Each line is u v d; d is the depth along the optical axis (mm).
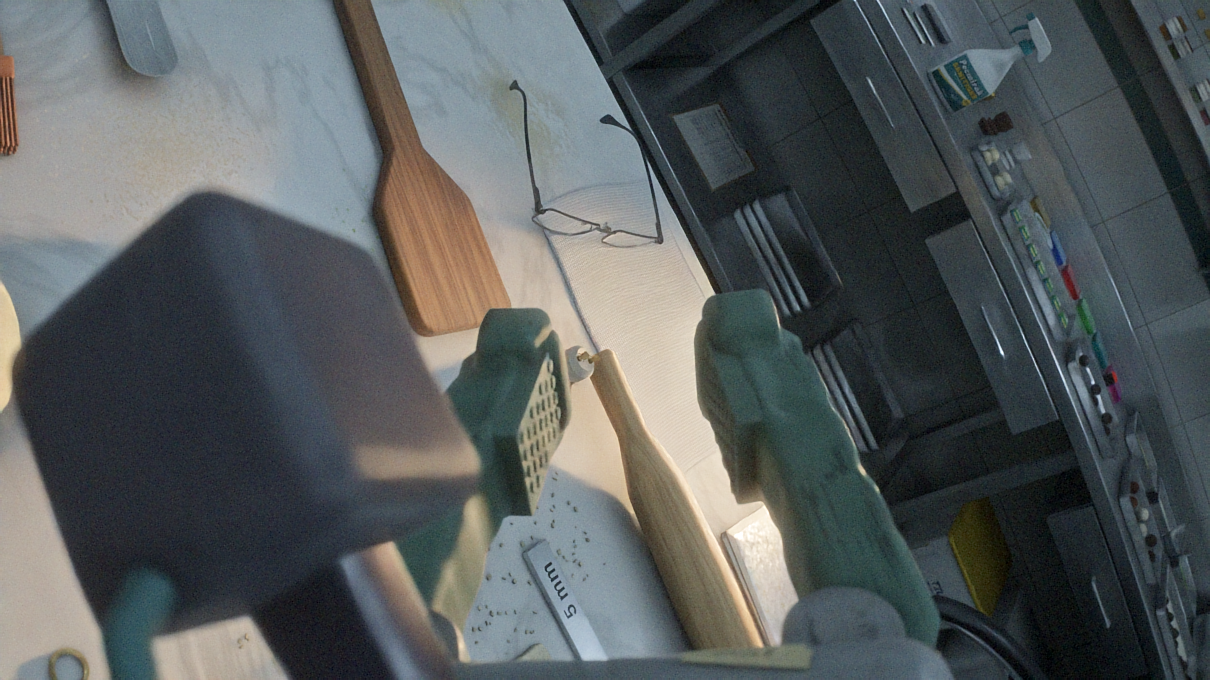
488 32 723
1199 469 2134
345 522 51
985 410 2440
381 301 68
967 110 1953
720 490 725
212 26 517
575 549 587
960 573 2117
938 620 126
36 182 400
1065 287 1934
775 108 2574
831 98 2470
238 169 499
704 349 194
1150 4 1889
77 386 53
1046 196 2187
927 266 2452
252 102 522
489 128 679
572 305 674
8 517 339
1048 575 2473
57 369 54
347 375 56
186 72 492
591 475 623
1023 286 1736
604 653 564
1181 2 1851
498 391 185
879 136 1823
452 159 636
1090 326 2098
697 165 2243
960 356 2467
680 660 106
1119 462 1926
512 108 707
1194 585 2156
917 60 1771
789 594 733
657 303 754
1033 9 2080
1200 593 2181
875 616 123
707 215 2187
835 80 2447
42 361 54
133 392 52
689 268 809
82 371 53
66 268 400
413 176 583
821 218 2593
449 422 67
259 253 54
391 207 560
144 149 455
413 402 63
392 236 553
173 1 499
